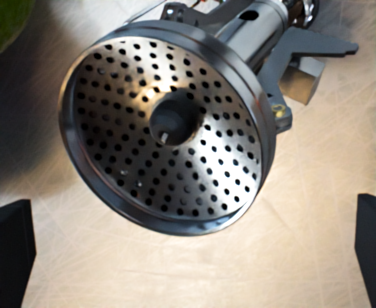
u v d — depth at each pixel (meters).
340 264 0.287
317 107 0.266
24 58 0.304
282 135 0.275
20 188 0.331
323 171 0.275
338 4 0.250
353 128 0.264
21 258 0.129
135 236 0.318
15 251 0.127
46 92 0.306
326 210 0.280
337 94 0.262
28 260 0.133
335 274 0.290
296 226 0.288
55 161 0.318
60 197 0.325
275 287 0.302
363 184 0.271
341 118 0.265
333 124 0.267
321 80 0.262
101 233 0.324
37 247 0.342
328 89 0.262
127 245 0.321
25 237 0.132
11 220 0.125
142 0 0.275
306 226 0.286
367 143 0.265
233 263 0.305
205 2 0.267
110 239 0.323
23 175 0.328
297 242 0.290
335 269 0.289
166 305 0.327
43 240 0.339
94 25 0.286
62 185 0.322
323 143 0.271
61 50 0.296
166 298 0.325
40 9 0.292
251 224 0.294
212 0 0.265
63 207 0.326
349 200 0.275
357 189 0.273
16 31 0.260
